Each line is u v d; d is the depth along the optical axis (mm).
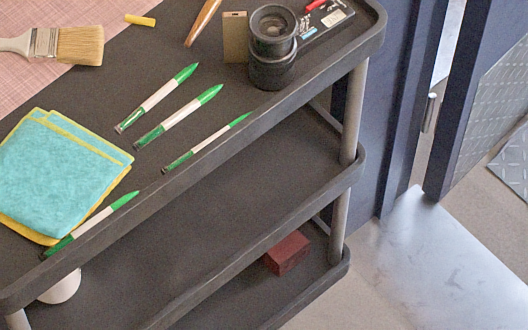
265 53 1514
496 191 2489
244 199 1894
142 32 1626
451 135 2250
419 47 1969
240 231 1864
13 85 1579
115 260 1839
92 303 1801
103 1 1652
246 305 2182
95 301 1803
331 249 2176
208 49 1611
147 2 1651
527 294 2365
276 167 1924
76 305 1800
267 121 1554
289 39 1507
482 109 2260
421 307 2347
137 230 1865
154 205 1496
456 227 2442
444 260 2400
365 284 2380
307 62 1600
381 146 2204
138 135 1541
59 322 1785
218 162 1538
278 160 1931
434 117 2584
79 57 1585
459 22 2710
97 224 1449
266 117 1544
